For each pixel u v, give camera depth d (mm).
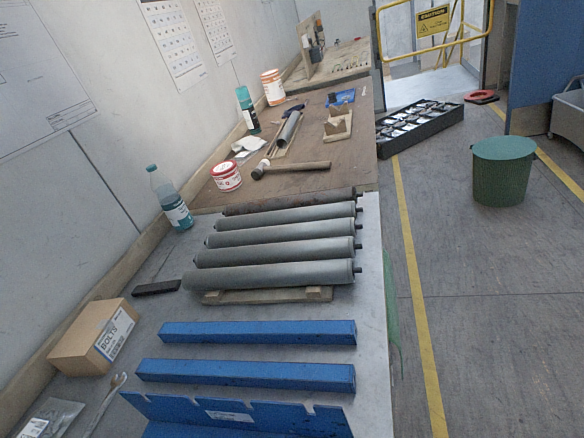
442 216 2030
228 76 1663
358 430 435
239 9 1906
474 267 1646
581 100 2237
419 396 1233
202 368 549
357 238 757
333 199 838
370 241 736
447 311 1488
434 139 2904
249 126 1614
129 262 888
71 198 775
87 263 795
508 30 3144
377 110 3824
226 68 1652
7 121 661
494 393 1173
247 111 1567
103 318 670
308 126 1518
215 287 702
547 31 2081
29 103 706
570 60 2150
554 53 2143
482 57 3350
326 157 1177
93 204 829
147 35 1103
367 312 582
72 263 759
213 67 1521
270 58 2364
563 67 2180
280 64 2594
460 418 1140
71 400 610
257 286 674
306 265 639
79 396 612
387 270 798
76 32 841
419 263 1769
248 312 664
